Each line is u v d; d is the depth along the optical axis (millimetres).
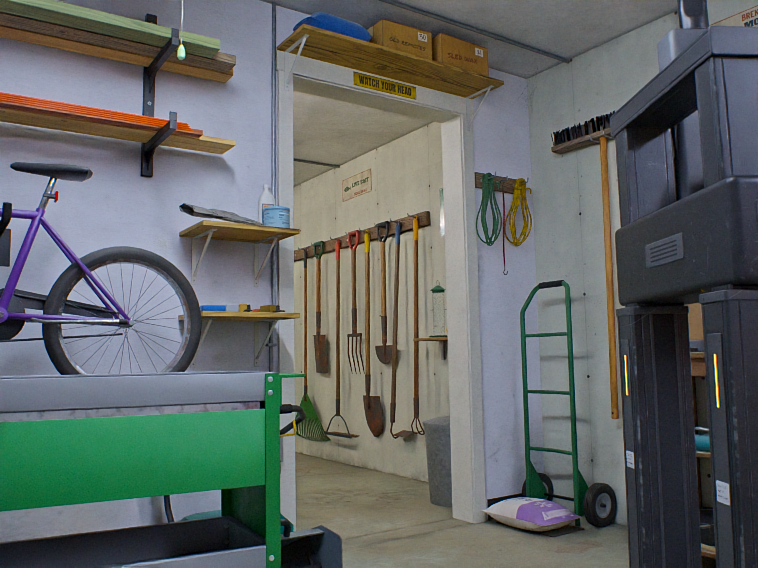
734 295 1023
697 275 1128
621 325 1424
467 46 3267
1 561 1528
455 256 3482
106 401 1364
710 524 2451
